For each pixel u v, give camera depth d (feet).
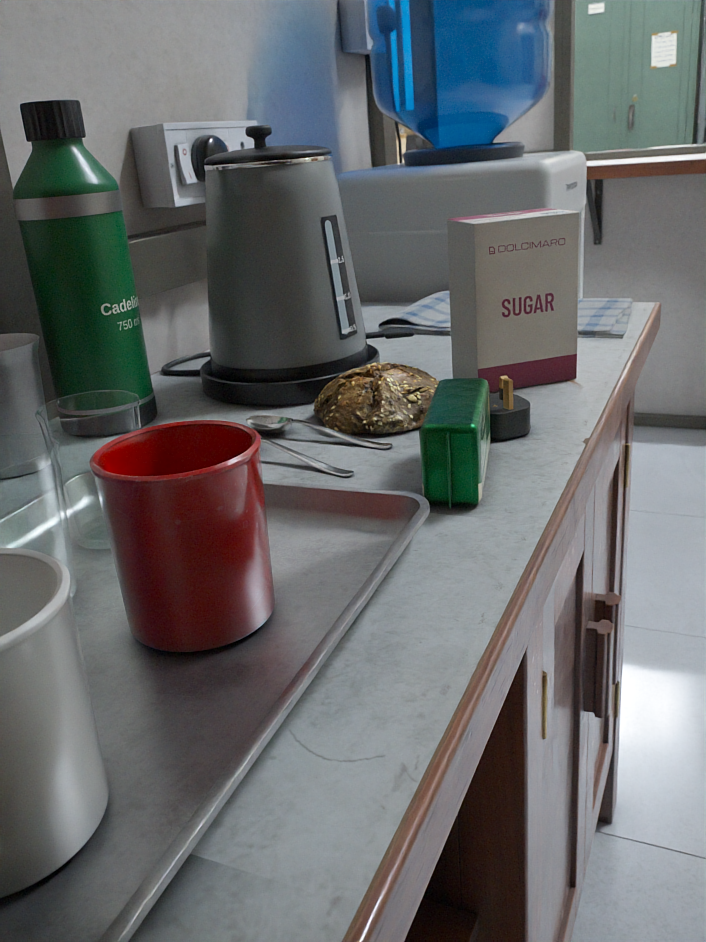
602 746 3.853
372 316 3.702
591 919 3.779
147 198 3.093
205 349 3.566
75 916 0.867
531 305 2.429
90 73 2.822
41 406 2.141
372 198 3.988
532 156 4.078
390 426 2.197
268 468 2.051
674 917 3.756
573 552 2.453
